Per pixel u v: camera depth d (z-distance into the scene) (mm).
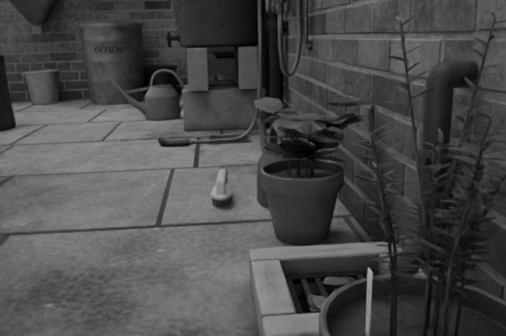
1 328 872
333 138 1123
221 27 2467
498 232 664
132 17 4116
